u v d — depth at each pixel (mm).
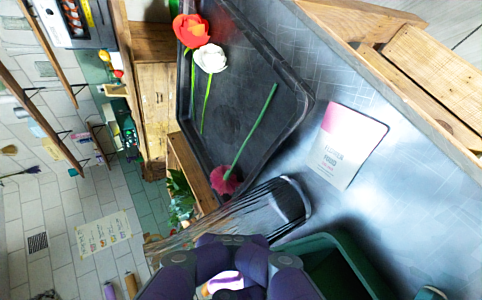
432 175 148
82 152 2697
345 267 226
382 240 195
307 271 218
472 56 663
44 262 2273
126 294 2340
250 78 285
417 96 647
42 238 2369
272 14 225
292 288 91
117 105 2135
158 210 2954
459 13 660
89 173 2938
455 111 586
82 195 2755
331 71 188
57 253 2349
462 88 561
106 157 2915
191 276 109
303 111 181
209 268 119
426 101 633
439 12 695
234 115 352
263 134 298
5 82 1468
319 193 245
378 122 167
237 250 135
